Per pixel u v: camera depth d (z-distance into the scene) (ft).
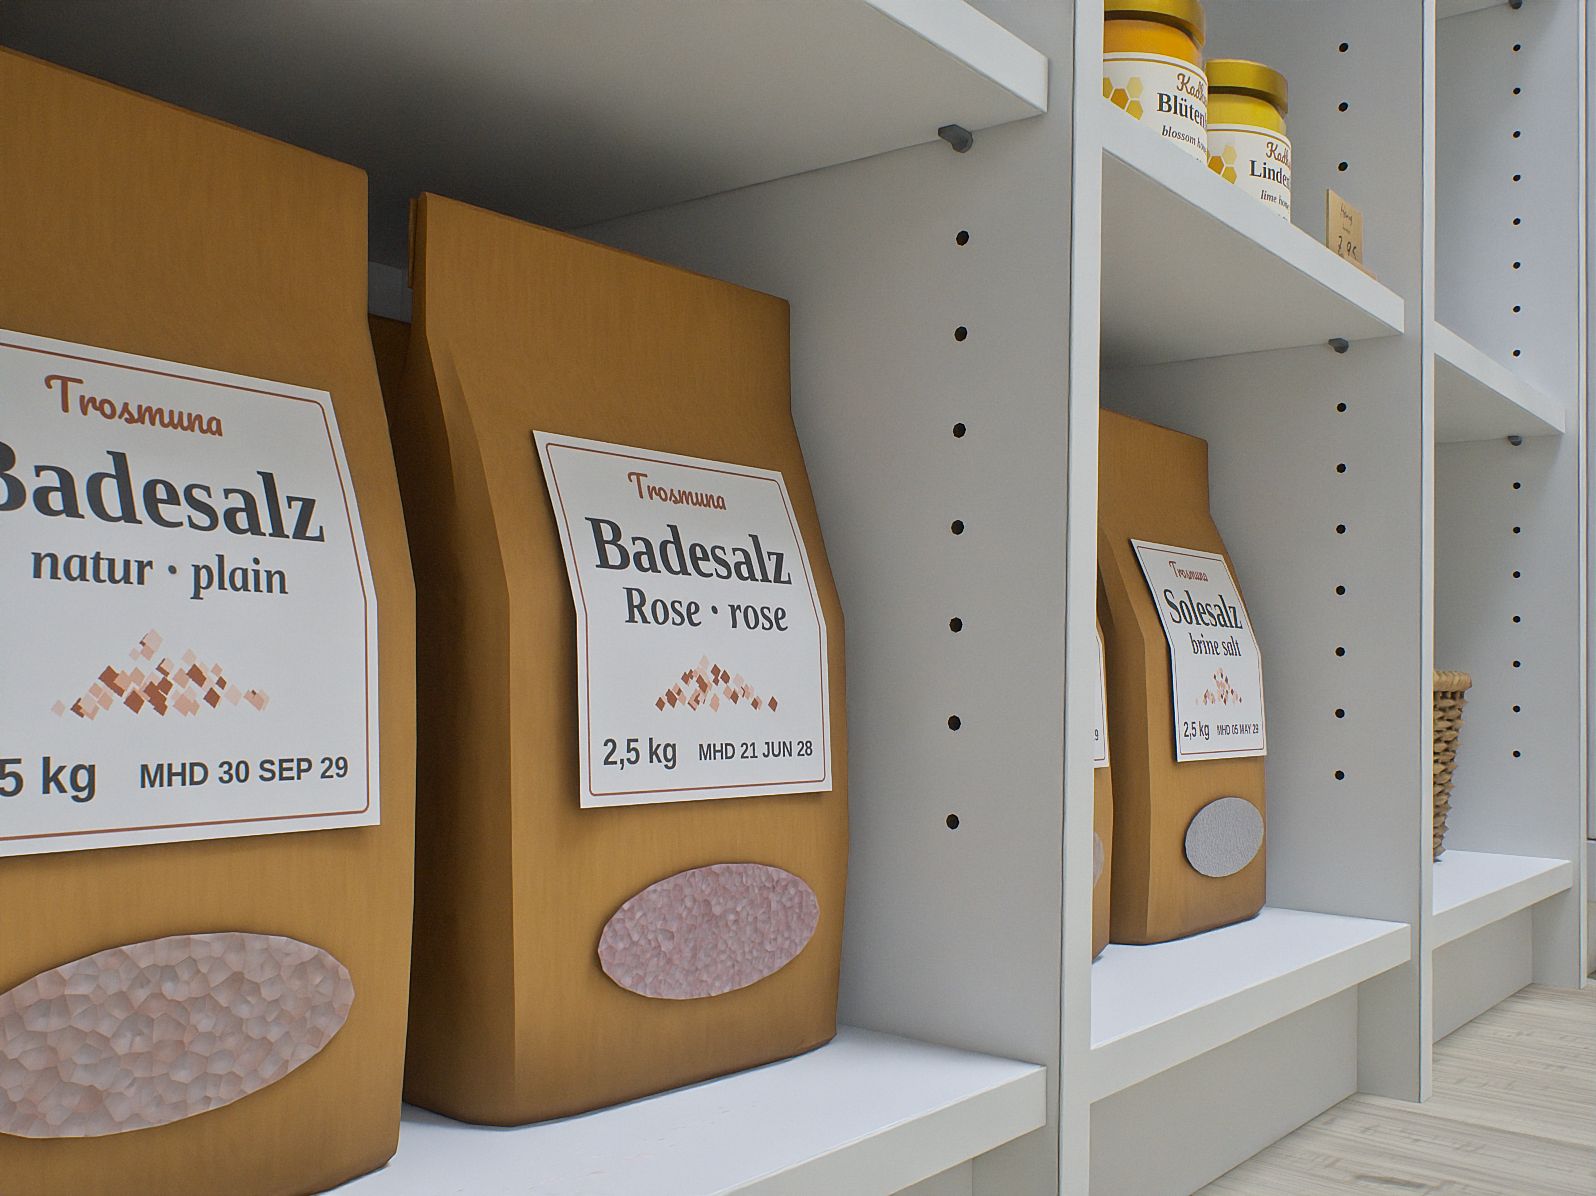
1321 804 2.561
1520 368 3.531
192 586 1.021
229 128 1.188
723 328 1.629
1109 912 2.108
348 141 1.689
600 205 1.903
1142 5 2.067
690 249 1.875
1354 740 2.532
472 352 1.368
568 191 1.850
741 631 1.464
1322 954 2.165
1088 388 1.557
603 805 1.313
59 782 0.936
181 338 1.109
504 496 1.317
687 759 1.394
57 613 0.944
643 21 1.359
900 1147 1.307
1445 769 3.309
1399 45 2.540
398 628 1.177
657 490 1.451
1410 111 2.524
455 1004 1.281
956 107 1.549
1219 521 2.699
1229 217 1.933
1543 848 3.451
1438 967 2.873
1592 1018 3.094
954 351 1.622
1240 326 2.478
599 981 1.312
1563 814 3.428
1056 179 1.554
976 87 1.495
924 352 1.647
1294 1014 2.279
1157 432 2.500
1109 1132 1.799
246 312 1.174
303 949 1.066
